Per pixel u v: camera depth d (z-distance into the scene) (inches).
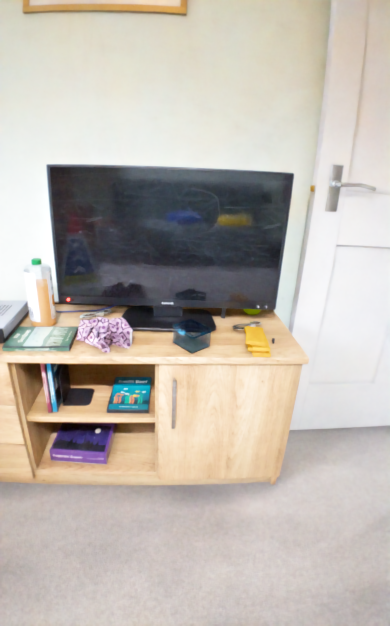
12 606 30.81
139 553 37.93
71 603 32.02
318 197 43.72
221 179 38.88
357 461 52.12
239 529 41.35
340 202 44.11
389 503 44.61
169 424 41.69
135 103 42.84
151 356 37.63
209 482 47.68
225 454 44.12
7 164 44.54
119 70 41.19
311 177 47.66
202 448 43.48
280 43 40.90
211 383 39.77
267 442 43.78
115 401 44.48
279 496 46.10
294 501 45.34
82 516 41.96
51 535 39.12
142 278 43.27
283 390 40.77
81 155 44.83
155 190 39.28
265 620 31.32
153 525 41.47
